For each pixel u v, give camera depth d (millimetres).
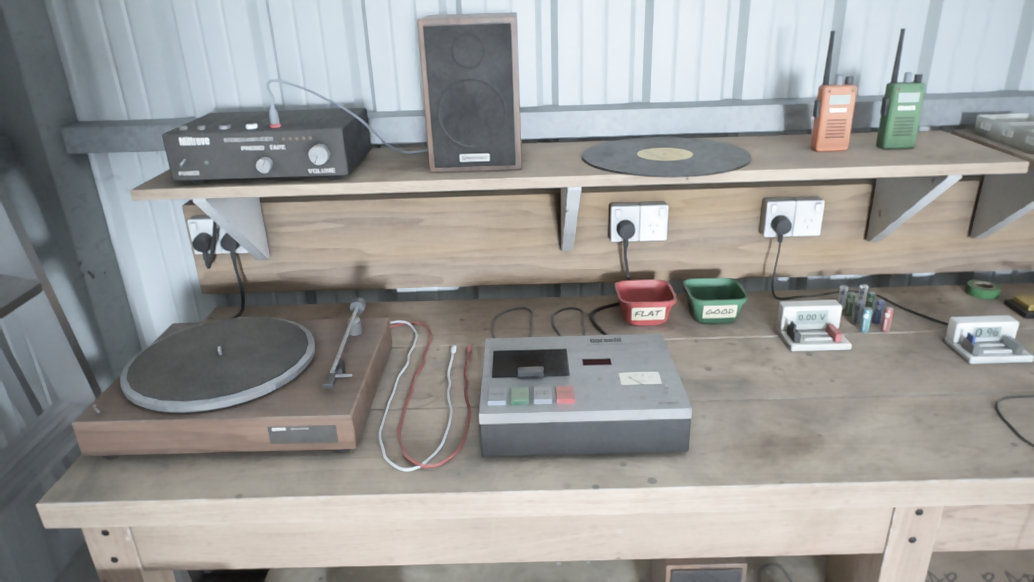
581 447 1021
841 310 1456
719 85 1462
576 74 1453
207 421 1027
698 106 1413
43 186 1411
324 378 1123
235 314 1533
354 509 986
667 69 1449
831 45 1222
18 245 1188
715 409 1141
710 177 1183
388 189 1191
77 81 1464
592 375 1085
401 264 1547
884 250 1534
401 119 1421
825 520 1036
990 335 1282
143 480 1022
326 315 1514
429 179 1192
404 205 1493
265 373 1107
